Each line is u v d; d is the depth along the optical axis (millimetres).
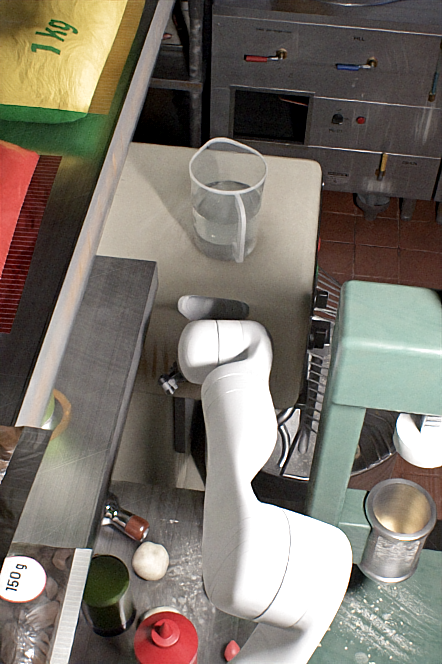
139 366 1481
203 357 966
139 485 1497
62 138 611
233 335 975
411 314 871
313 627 718
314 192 1541
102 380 974
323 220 3310
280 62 2797
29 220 530
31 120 614
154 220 1477
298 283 1391
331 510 1091
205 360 967
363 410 944
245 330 981
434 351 845
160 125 3328
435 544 1439
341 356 863
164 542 1428
